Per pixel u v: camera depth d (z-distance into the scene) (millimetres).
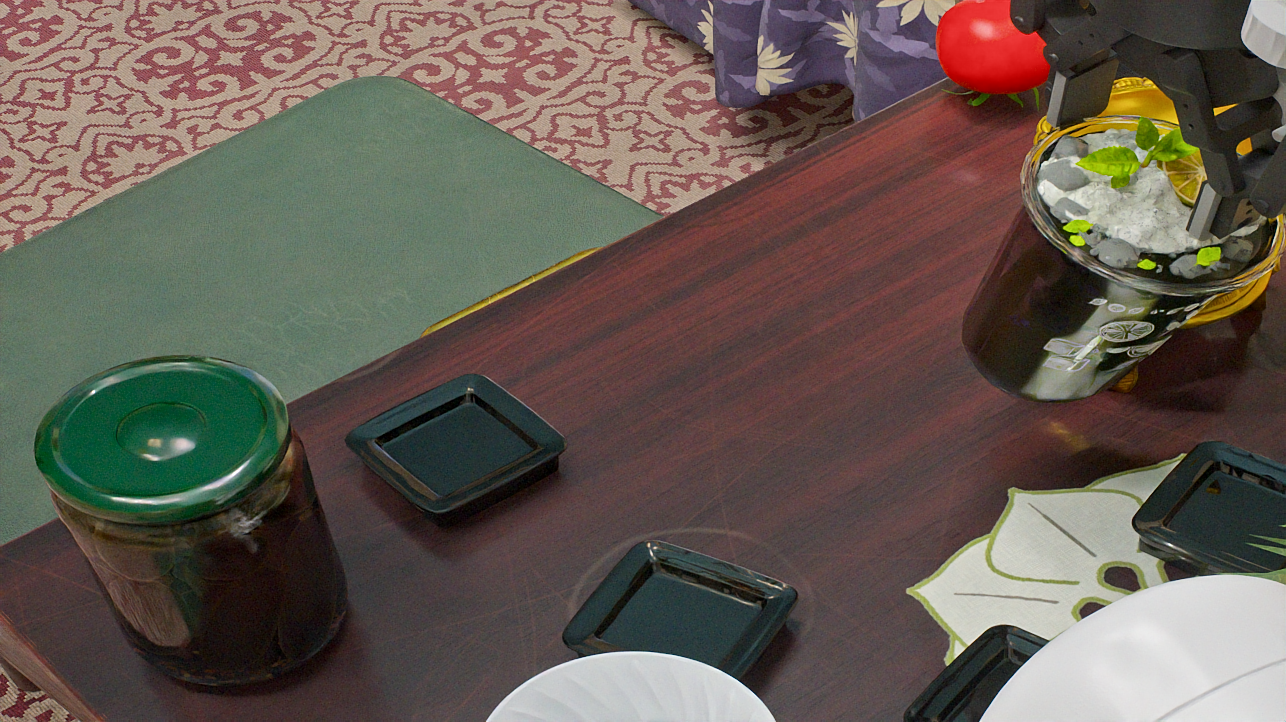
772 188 1042
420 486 883
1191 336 958
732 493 900
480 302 1037
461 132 1350
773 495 898
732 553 876
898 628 845
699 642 827
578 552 879
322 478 914
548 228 1276
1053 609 848
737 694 735
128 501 719
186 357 770
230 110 2005
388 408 943
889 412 930
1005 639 815
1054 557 867
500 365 960
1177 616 441
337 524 895
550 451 894
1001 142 1062
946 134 1068
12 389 1191
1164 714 427
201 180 1324
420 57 2055
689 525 888
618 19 2089
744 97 1809
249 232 1281
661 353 962
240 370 763
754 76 1792
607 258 1009
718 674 738
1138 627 440
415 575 873
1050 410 928
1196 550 842
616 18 2090
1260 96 654
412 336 1210
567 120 1977
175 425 745
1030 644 812
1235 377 939
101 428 746
